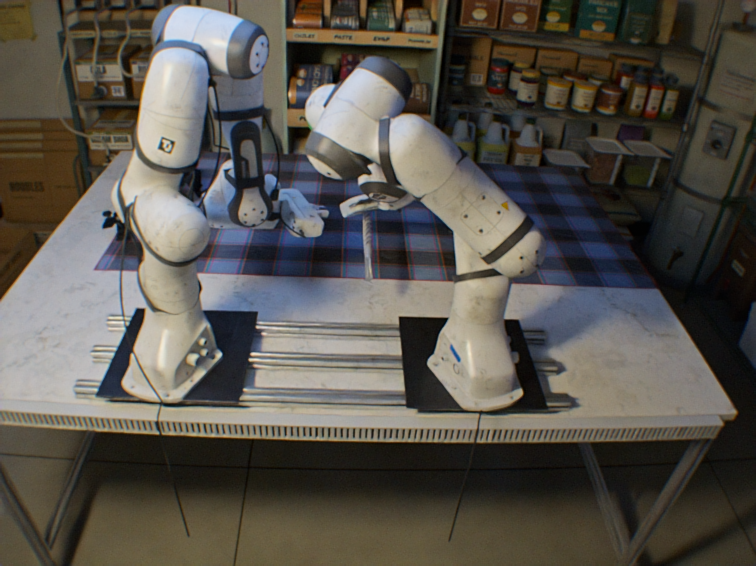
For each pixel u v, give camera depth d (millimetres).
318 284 1557
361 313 1468
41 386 1194
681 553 1901
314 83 2499
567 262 1719
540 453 2258
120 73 2716
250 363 1279
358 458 2199
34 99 3088
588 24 2515
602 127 3314
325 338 1377
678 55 3064
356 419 1190
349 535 1931
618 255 1772
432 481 2130
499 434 1206
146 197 1019
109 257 1603
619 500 2085
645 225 3706
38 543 1515
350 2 2489
